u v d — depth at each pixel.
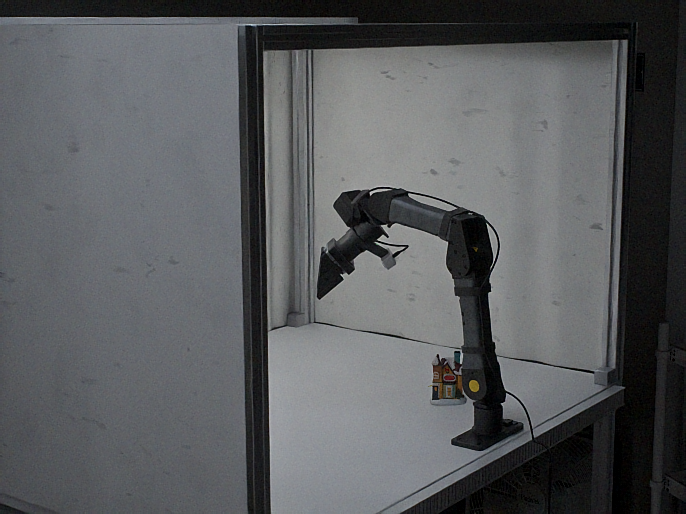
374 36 2.039
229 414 1.893
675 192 3.793
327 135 3.460
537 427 2.648
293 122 3.456
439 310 3.297
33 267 2.134
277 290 3.508
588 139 2.972
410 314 3.370
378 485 2.312
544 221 3.076
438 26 2.174
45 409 2.173
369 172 3.384
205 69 1.815
